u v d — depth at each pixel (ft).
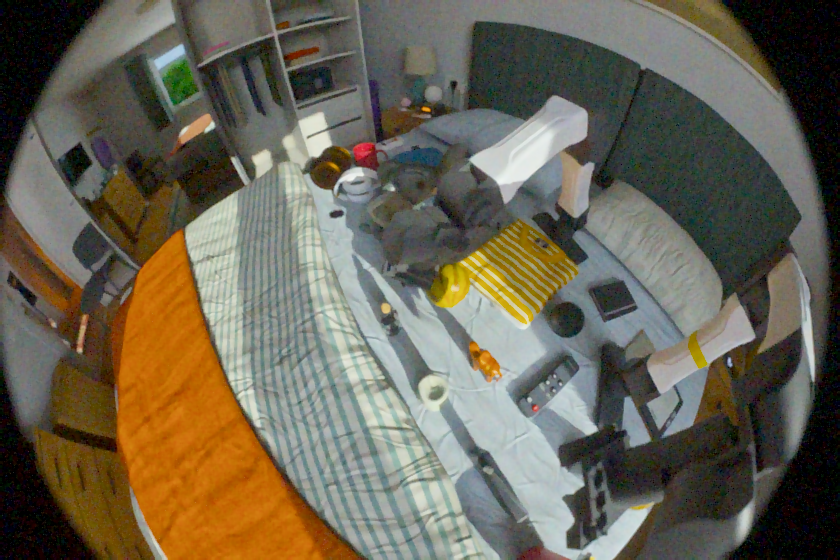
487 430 1.266
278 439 1.080
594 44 1.456
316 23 3.114
